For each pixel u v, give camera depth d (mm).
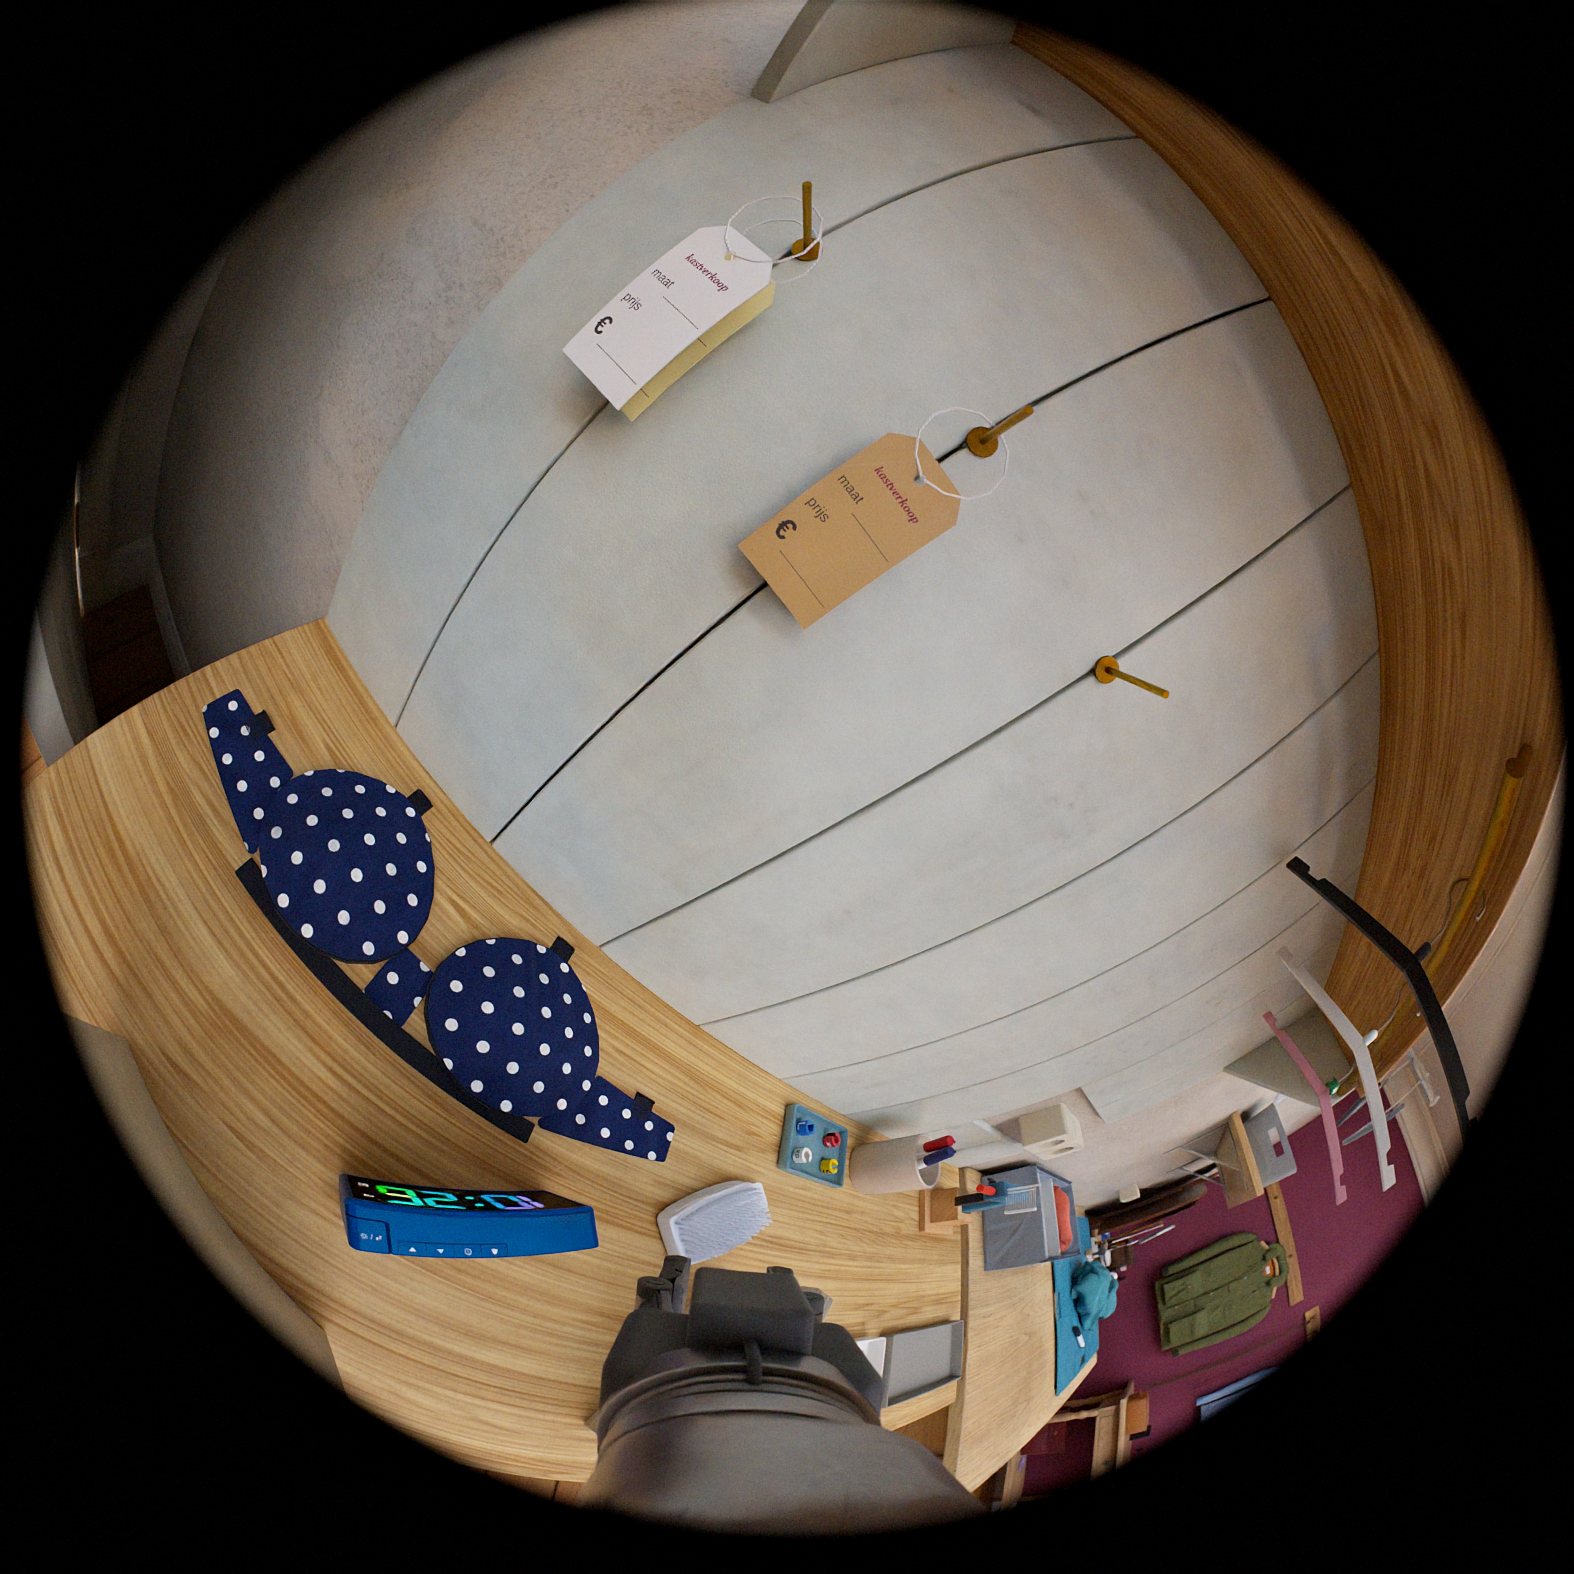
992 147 66
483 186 85
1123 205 67
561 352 146
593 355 125
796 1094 409
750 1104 357
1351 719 158
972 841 240
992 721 208
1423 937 105
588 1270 154
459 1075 182
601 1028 295
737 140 80
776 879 270
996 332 126
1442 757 86
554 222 113
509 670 230
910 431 155
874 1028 336
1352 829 190
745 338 142
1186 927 254
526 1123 201
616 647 216
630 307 115
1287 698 168
